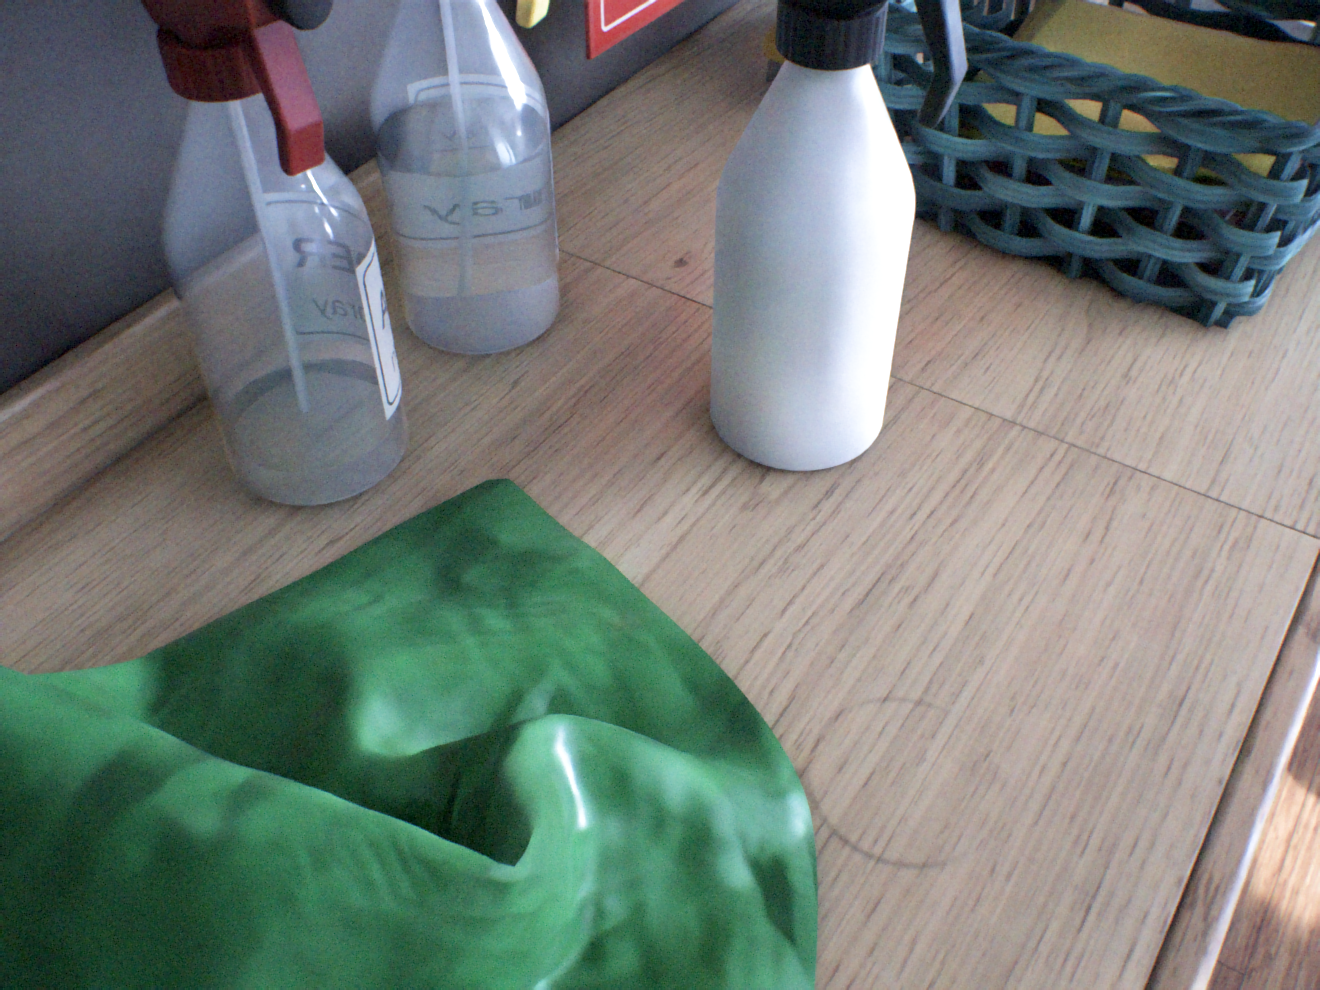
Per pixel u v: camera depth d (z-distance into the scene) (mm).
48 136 456
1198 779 413
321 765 386
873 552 484
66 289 487
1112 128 540
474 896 314
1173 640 453
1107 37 668
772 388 487
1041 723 428
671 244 633
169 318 517
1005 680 441
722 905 378
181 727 414
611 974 364
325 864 310
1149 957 370
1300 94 618
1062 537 489
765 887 382
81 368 490
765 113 438
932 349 572
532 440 531
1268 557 481
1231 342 574
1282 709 432
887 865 392
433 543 482
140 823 314
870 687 440
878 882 388
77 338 500
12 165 449
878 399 506
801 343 468
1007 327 583
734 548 486
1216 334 578
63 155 464
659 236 638
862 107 427
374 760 386
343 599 457
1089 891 385
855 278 451
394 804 376
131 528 496
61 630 460
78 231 482
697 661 438
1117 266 608
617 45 737
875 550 485
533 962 340
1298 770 1465
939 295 601
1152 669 444
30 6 432
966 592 470
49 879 311
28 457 485
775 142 434
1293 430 532
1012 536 490
